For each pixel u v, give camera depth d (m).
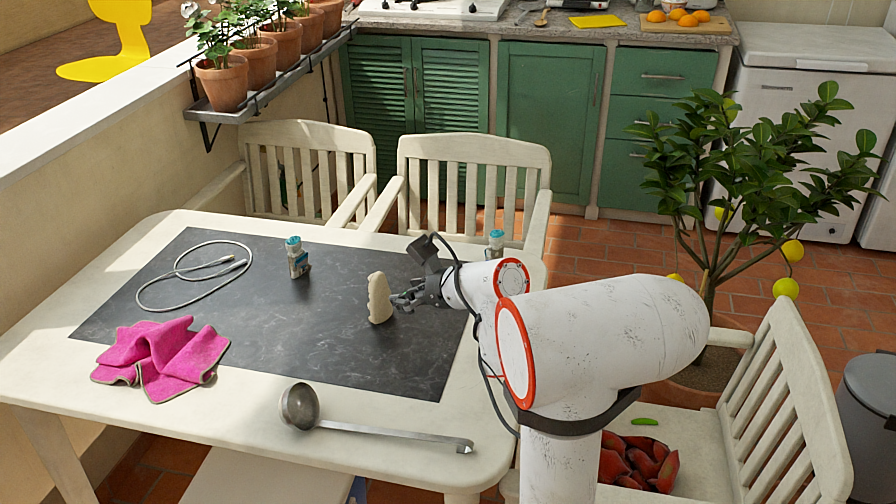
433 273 1.169
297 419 1.166
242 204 2.432
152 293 1.491
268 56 2.139
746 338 1.450
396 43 2.876
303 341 1.344
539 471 0.731
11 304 1.496
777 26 2.793
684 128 1.771
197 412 1.191
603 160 2.934
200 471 1.566
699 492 1.384
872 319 2.487
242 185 2.416
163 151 1.956
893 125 2.544
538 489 0.745
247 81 2.174
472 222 2.154
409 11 2.835
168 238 1.688
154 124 1.903
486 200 2.111
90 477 1.814
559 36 2.658
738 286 2.676
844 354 2.332
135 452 1.982
